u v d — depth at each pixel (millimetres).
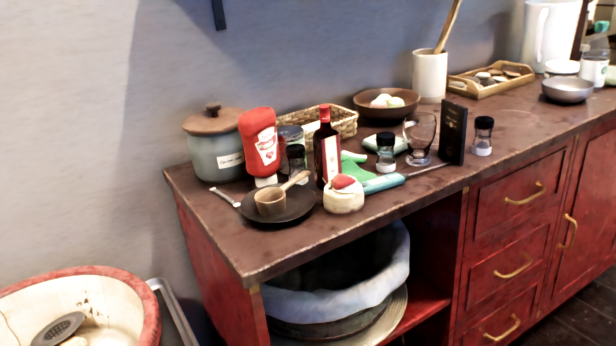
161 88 999
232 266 698
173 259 1177
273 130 885
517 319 1294
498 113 1188
